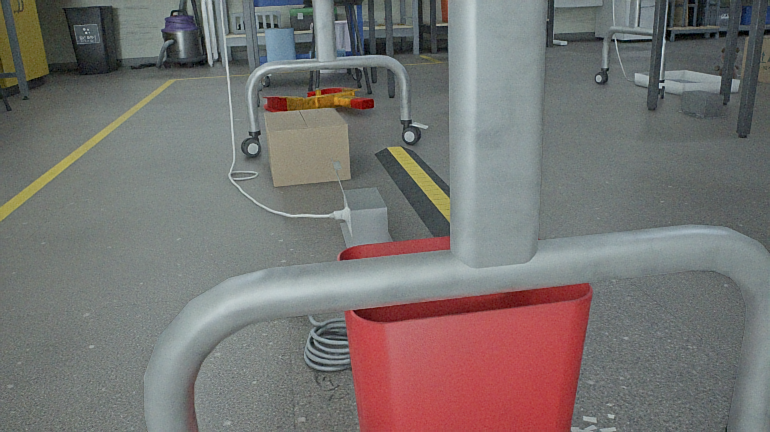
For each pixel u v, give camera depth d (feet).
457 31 1.375
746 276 1.693
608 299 3.453
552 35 18.212
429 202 5.003
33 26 14.463
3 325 3.463
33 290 3.888
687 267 1.648
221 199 5.528
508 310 1.756
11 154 7.717
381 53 18.698
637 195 5.132
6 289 3.918
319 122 5.917
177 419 1.550
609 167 5.958
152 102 11.330
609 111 8.612
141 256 4.348
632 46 17.677
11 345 3.249
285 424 2.557
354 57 6.840
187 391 1.551
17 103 12.159
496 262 1.552
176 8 18.271
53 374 2.974
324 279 1.502
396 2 19.200
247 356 3.063
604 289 3.569
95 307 3.632
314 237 4.551
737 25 8.355
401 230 4.608
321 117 6.160
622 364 2.853
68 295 3.800
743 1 20.936
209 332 1.482
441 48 19.477
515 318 1.770
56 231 4.919
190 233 4.743
